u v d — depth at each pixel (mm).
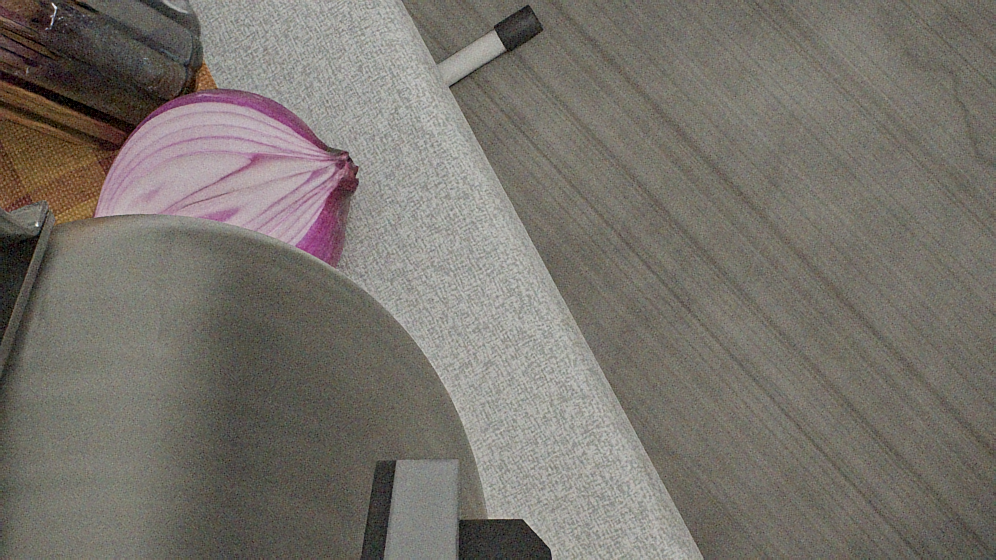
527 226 1329
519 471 414
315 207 389
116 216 173
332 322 161
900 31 1258
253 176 397
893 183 1247
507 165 1340
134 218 171
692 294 1283
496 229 425
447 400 176
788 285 1262
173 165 394
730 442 1262
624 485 406
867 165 1254
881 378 1234
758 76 1287
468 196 427
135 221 169
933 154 1241
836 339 1247
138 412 133
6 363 140
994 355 1212
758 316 1266
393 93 435
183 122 388
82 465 125
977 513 1203
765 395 1258
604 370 1297
